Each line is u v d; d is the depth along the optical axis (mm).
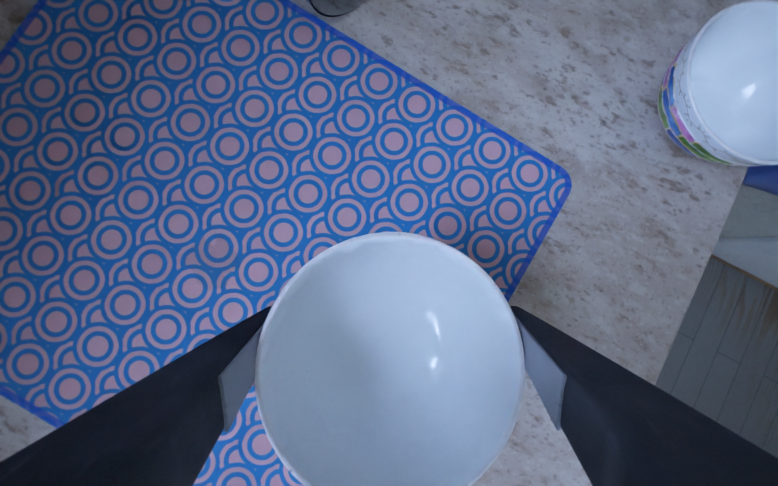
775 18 217
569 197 253
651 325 251
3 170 233
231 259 237
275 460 231
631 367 248
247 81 244
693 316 1163
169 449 80
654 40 263
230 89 243
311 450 135
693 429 80
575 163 255
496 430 133
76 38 240
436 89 253
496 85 256
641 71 261
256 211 239
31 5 243
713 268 1176
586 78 259
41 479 66
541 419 243
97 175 236
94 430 79
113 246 234
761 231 901
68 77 239
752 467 69
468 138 249
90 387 228
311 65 247
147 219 236
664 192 257
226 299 235
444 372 169
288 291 132
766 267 1072
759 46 232
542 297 248
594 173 255
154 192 237
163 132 239
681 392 1147
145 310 232
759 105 244
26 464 69
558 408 106
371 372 171
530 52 258
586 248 252
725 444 75
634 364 249
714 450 74
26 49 238
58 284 231
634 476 74
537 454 242
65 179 235
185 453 86
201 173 239
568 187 251
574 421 98
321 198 242
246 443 231
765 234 905
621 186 256
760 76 241
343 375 168
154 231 235
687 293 253
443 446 145
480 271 135
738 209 859
